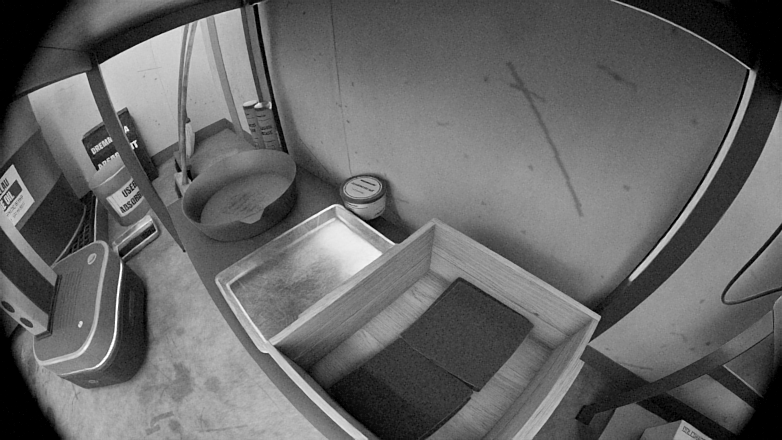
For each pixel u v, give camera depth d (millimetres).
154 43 971
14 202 387
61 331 380
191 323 733
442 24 404
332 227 748
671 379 286
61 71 159
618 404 396
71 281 509
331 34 583
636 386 522
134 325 613
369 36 520
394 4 428
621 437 338
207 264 663
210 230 660
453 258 551
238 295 598
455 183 631
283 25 671
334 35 579
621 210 386
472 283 556
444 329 482
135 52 911
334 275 643
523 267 630
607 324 434
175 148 1474
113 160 988
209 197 841
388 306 579
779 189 135
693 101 209
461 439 380
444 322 491
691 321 343
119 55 839
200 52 1236
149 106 1186
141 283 766
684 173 271
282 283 626
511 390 440
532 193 504
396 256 484
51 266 628
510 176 518
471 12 356
